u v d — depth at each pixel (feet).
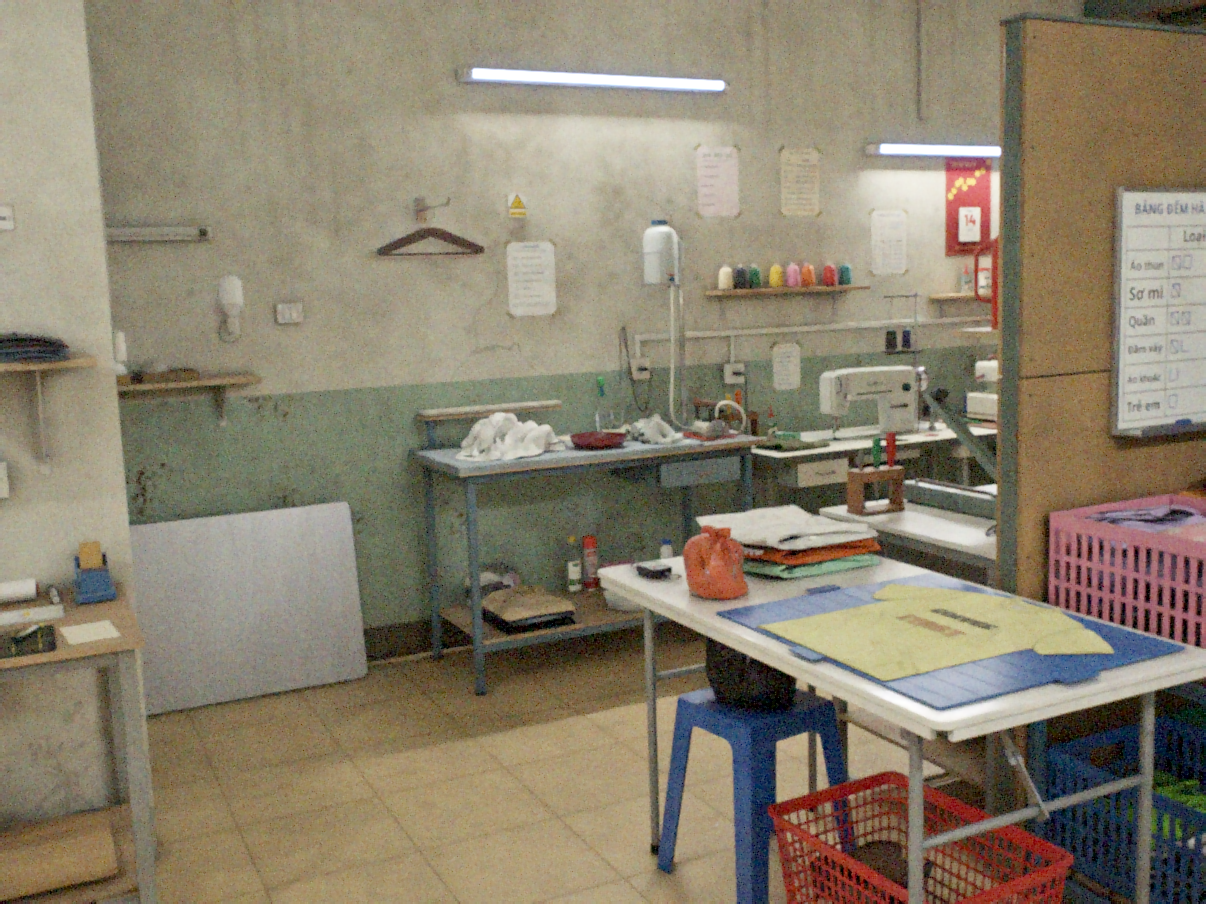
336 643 14.905
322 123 14.705
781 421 18.190
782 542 9.433
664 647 15.870
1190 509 9.061
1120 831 9.113
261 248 14.536
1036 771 9.105
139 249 13.927
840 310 18.467
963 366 19.687
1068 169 8.768
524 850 10.261
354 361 15.186
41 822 9.619
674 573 9.792
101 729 9.998
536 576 16.630
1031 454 8.896
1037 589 9.068
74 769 9.935
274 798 11.509
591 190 16.399
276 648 14.588
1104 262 9.028
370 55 14.880
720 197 17.312
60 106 9.384
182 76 13.941
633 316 16.885
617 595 15.866
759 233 17.671
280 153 14.521
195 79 14.007
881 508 11.001
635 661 15.322
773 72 17.494
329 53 14.656
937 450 18.373
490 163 15.717
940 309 19.339
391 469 15.547
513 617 14.412
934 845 6.858
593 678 14.714
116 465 9.838
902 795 11.081
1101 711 9.524
